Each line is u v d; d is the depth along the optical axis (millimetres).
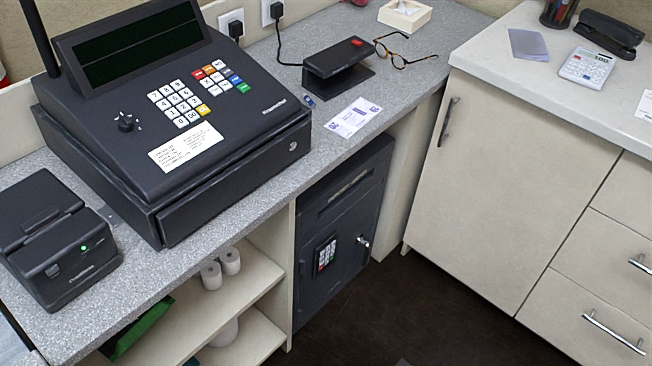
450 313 1764
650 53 1304
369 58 1407
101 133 893
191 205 899
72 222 815
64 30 1743
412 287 1831
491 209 1471
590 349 1487
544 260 1433
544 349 1686
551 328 1553
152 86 979
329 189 1300
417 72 1370
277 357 1625
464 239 1616
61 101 922
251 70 1062
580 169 1210
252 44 1430
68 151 990
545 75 1209
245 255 1339
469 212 1539
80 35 903
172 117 943
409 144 1479
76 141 960
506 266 1549
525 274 1511
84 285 849
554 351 1683
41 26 899
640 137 1062
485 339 1702
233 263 1260
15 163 1064
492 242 1537
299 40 1456
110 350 1115
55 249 777
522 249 1468
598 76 1187
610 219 1223
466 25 1563
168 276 890
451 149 1458
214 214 968
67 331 810
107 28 933
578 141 1176
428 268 1891
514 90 1194
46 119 999
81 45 905
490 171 1401
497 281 1611
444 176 1533
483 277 1647
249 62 1074
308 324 1710
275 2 1390
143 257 915
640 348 1360
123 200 895
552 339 1575
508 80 1192
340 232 1510
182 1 1024
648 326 1306
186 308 1223
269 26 1444
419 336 1698
